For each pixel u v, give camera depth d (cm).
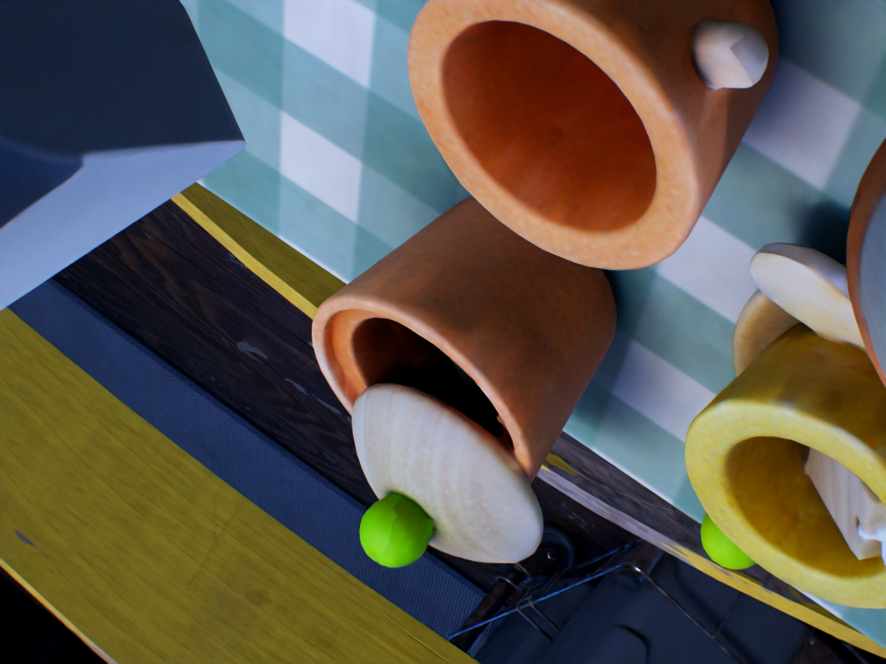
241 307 228.7
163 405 273.1
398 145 35.9
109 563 44.7
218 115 11.1
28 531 44.8
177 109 10.7
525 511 32.7
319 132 37.6
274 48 36.3
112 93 10.0
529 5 23.7
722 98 24.4
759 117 28.2
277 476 262.8
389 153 36.4
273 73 37.0
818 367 27.8
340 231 40.1
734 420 28.2
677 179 24.3
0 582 376.0
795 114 27.6
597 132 27.7
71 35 9.9
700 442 29.3
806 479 30.7
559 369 32.6
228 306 231.1
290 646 43.9
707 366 34.4
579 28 23.4
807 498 30.6
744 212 30.2
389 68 34.1
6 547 44.4
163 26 11.0
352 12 33.5
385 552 32.9
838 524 29.5
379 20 33.1
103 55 10.1
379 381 35.4
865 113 26.5
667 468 38.3
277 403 243.9
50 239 11.5
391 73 34.2
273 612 44.4
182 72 10.9
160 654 43.4
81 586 44.2
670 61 23.5
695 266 32.3
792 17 26.1
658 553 162.9
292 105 37.5
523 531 33.1
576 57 27.9
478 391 35.7
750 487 30.3
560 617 189.5
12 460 45.7
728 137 24.9
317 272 49.4
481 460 32.2
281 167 39.7
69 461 46.0
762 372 28.4
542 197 27.4
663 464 38.3
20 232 10.7
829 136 27.4
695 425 29.1
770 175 29.1
